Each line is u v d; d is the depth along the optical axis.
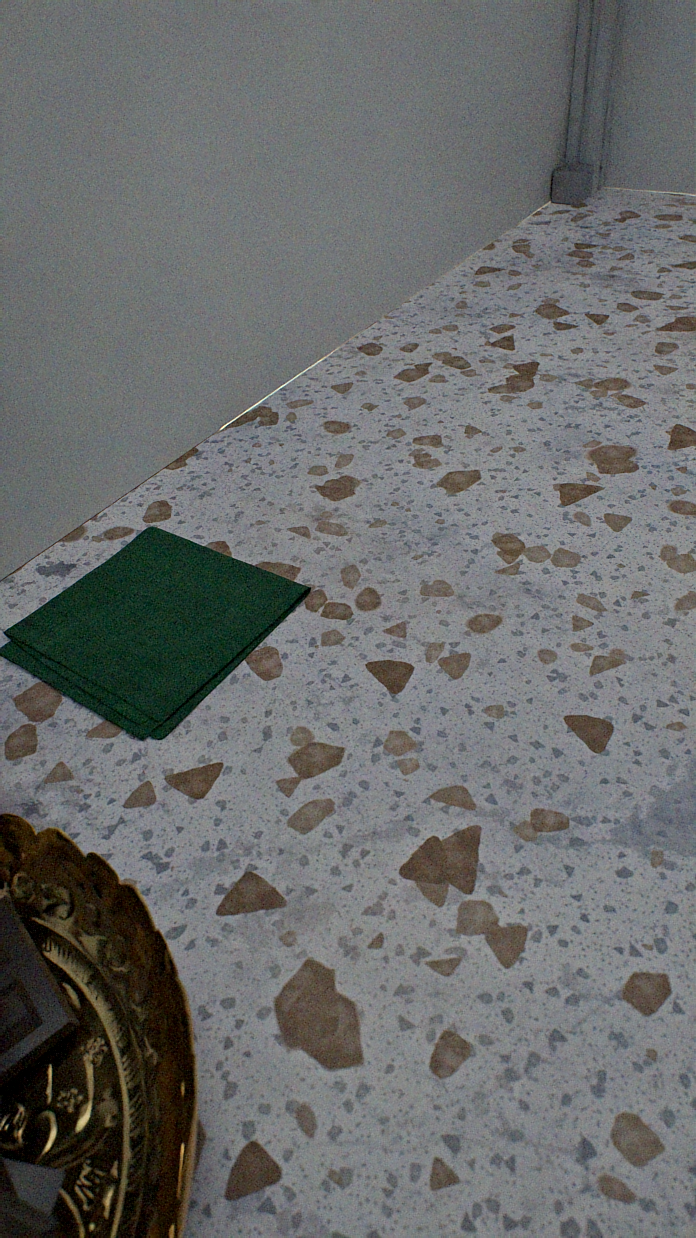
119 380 0.539
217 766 0.388
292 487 0.566
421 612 0.458
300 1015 0.298
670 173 0.976
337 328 0.722
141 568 0.503
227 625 0.457
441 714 0.400
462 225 0.844
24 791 0.387
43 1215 0.198
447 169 0.786
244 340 0.627
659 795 0.355
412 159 0.732
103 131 0.470
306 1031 0.294
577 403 0.621
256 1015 0.300
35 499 0.515
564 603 0.453
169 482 0.585
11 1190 0.220
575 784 0.363
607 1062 0.278
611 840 0.341
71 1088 0.281
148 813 0.371
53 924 0.320
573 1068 0.278
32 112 0.432
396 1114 0.272
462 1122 0.268
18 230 0.447
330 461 0.588
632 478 0.539
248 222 0.589
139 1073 0.278
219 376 0.617
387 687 0.417
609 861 0.334
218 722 0.409
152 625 0.462
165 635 0.455
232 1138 0.270
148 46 0.476
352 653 0.438
